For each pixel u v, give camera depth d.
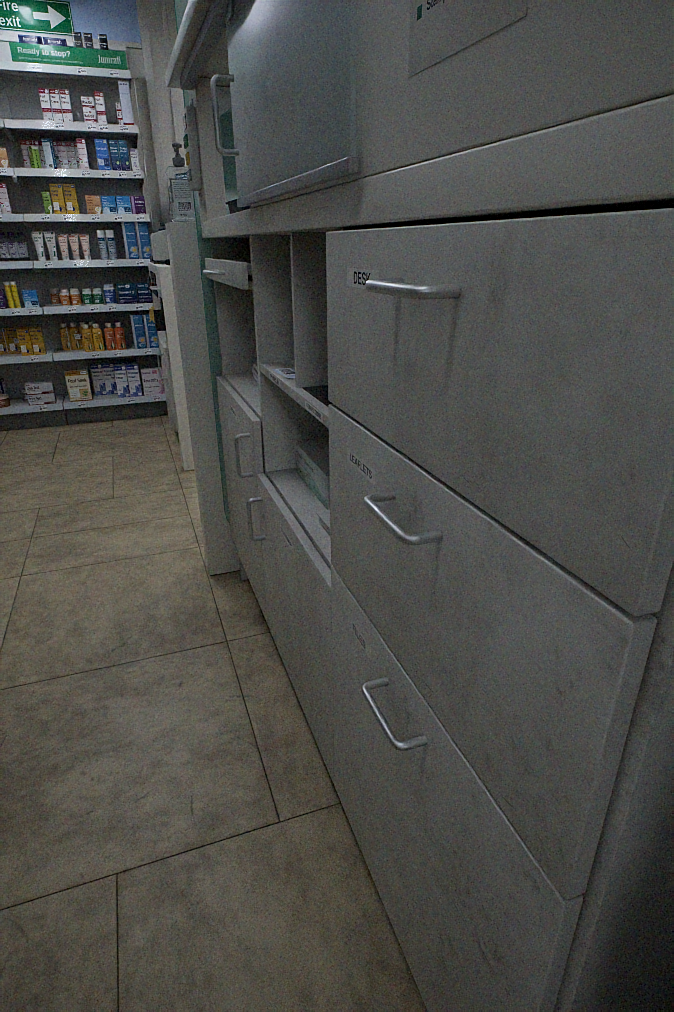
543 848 0.426
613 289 0.291
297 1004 0.877
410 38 0.433
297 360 0.970
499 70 0.346
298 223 0.754
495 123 0.357
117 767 1.280
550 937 0.434
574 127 0.299
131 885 1.043
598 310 0.302
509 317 0.372
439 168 0.423
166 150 3.557
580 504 0.336
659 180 0.258
